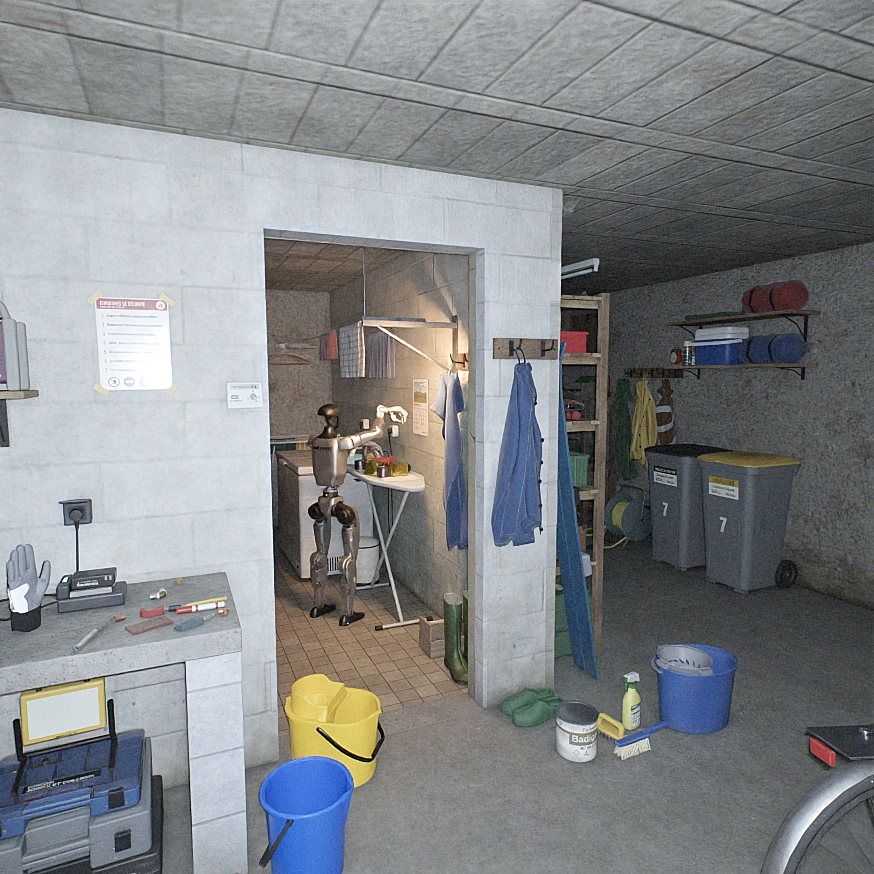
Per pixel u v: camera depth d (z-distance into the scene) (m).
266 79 1.668
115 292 2.013
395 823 2.041
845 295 3.922
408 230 2.395
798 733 2.550
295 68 1.609
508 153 2.225
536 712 2.611
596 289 5.783
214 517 2.199
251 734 2.324
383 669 3.098
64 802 1.674
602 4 1.338
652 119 1.937
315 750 2.202
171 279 2.078
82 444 2.013
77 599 1.853
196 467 2.160
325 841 1.757
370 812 2.092
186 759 2.238
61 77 1.662
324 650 3.315
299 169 2.211
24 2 1.333
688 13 1.374
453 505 3.318
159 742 2.196
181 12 1.365
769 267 4.412
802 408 4.228
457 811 2.095
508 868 1.856
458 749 2.438
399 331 4.190
